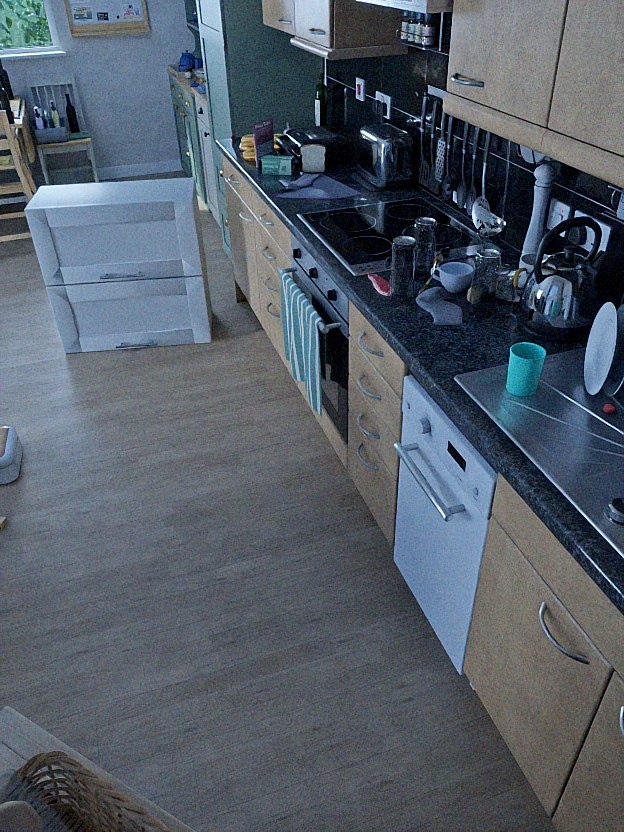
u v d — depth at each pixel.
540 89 1.391
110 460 2.759
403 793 1.667
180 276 3.316
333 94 3.339
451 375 1.543
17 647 2.039
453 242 2.184
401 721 1.819
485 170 2.098
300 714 1.842
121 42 5.450
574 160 1.333
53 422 2.986
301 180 2.707
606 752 1.199
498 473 1.413
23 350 3.518
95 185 3.294
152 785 1.697
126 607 2.151
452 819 1.615
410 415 1.742
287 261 2.609
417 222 1.869
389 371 1.821
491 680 1.609
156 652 2.013
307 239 2.248
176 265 3.262
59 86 5.428
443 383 1.517
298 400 3.079
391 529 2.087
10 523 2.474
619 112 1.201
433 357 1.609
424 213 2.413
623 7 1.144
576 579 1.175
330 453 2.761
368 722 1.819
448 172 2.325
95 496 2.583
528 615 1.368
